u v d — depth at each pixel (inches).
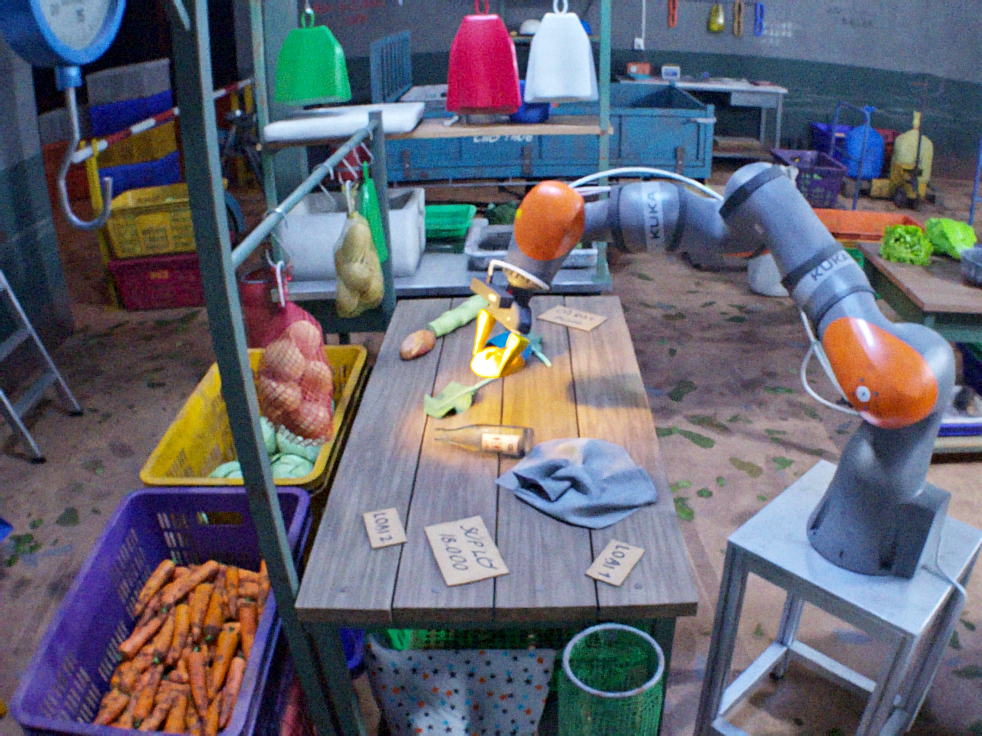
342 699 52.31
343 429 78.72
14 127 130.34
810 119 290.35
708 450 120.81
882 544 55.29
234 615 61.86
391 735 64.19
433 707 60.57
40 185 143.63
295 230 91.25
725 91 271.82
